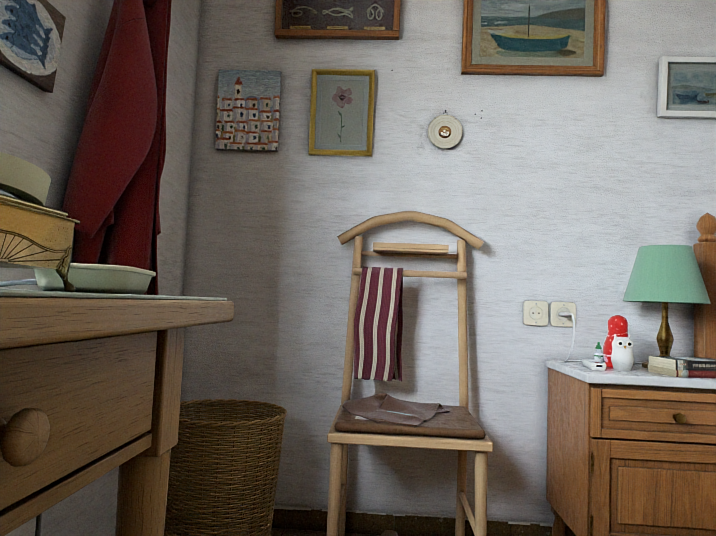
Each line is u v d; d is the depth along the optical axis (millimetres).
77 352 348
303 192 1840
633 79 1806
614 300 1756
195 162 1869
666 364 1419
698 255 1701
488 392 1756
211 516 1425
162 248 1658
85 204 1099
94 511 1316
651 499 1350
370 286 1661
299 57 1876
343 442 1339
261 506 1489
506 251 1787
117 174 1127
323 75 1846
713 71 1777
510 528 1715
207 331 1823
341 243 1757
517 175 1804
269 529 1547
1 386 280
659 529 1349
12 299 227
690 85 1781
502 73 1817
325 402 1783
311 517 1747
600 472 1359
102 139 1123
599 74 1794
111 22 1226
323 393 1786
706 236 1687
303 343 1802
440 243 1801
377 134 1841
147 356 452
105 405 386
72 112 1163
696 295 1506
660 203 1771
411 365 1777
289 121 1861
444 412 1543
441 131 1821
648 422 1370
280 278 1822
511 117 1819
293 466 1774
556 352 1754
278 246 1831
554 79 1821
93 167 1112
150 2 1247
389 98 1848
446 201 1810
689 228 1760
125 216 1176
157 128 1226
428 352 1777
